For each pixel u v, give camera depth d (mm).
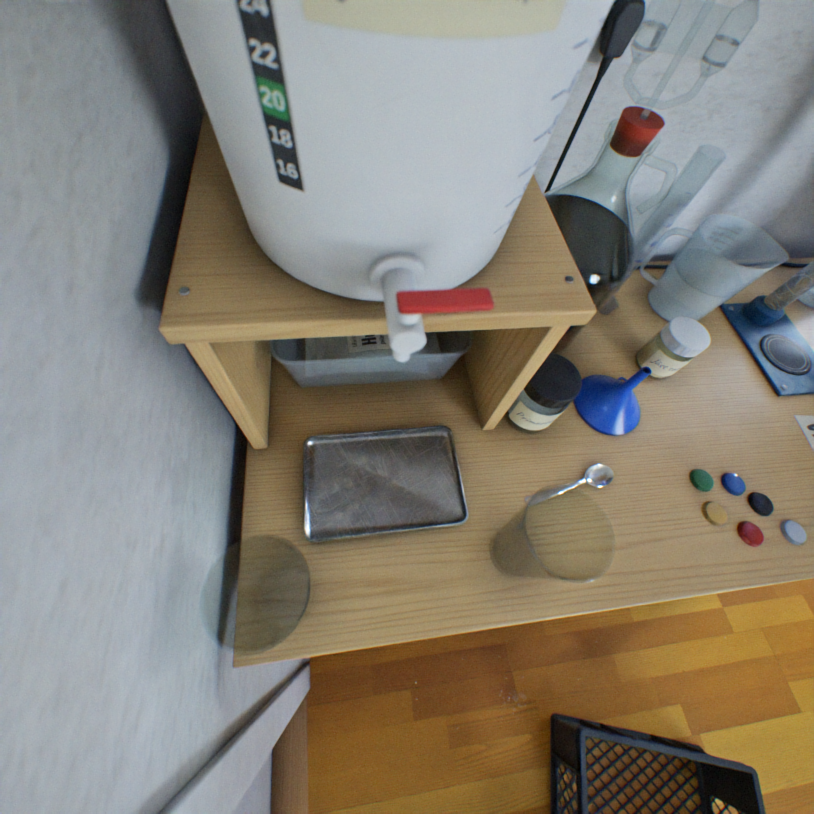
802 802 996
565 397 480
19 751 173
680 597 476
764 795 996
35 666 185
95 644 227
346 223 238
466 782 958
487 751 990
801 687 1119
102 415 247
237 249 322
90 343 240
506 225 304
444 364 609
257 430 468
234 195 353
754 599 1223
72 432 219
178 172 395
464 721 1015
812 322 727
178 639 331
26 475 186
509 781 966
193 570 370
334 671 1042
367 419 553
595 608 461
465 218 248
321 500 490
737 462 571
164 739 297
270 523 475
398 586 454
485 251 302
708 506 528
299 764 944
